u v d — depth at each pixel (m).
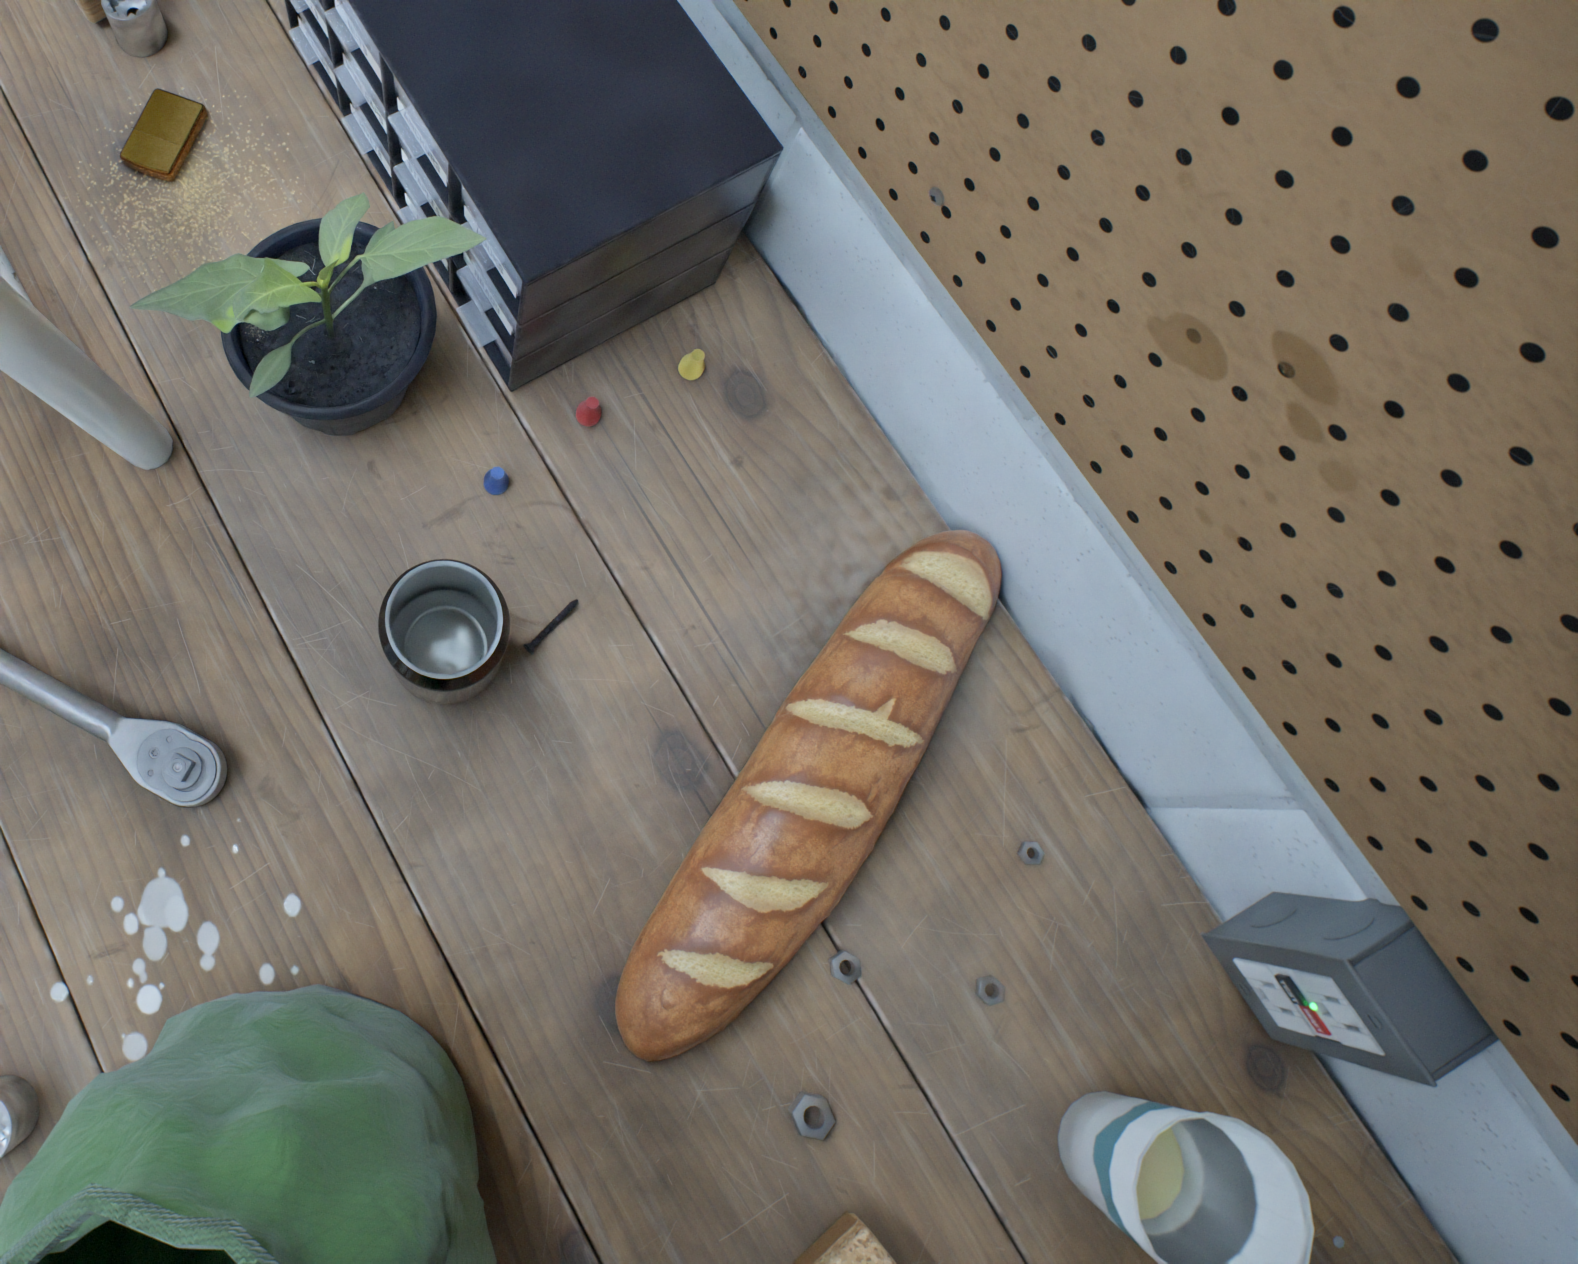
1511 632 0.380
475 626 0.698
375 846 0.672
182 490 0.733
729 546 0.712
